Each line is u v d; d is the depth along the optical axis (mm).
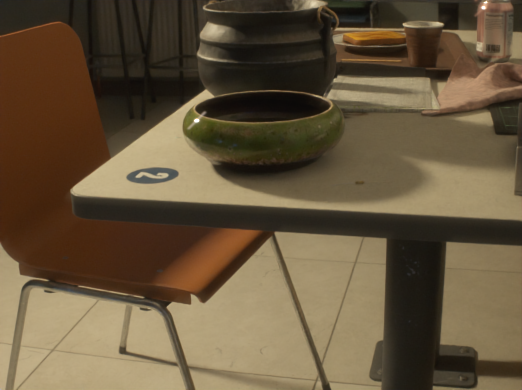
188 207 817
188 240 1485
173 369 1905
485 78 1228
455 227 755
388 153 949
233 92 1056
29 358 1963
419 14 4181
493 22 1432
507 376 1810
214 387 1827
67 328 2107
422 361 1044
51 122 1582
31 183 1509
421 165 902
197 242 1473
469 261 2414
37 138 1539
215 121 874
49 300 2264
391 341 1048
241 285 2323
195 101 1233
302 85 1048
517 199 790
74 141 1642
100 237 1524
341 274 2367
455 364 1859
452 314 2107
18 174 1478
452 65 1427
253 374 1877
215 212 811
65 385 1846
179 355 1303
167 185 866
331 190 834
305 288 2290
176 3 4386
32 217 1499
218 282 1343
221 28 1051
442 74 1335
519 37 1742
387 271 1030
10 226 1442
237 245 1456
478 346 1945
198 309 2192
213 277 1343
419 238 767
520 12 4046
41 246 1471
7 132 1463
